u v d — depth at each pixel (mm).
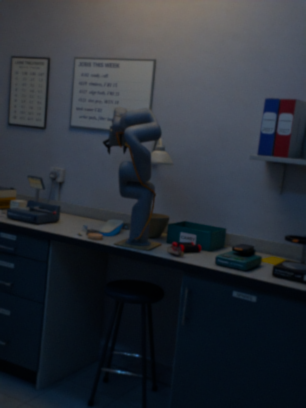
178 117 3107
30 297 2993
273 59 2818
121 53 3276
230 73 2937
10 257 3052
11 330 3074
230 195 2973
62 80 3511
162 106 3155
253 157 2666
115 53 3297
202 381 2491
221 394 2448
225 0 2932
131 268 3326
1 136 3805
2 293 3096
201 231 2780
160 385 3203
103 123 3357
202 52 3012
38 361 2996
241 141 2925
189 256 2614
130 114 2615
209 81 3000
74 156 3499
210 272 2414
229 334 2411
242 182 2934
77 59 3428
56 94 3542
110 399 2988
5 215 3254
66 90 3500
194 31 3030
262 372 2346
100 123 3368
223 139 2976
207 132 3021
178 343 2543
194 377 2511
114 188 3357
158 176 3194
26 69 3640
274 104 2606
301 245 2795
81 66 3415
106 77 3326
